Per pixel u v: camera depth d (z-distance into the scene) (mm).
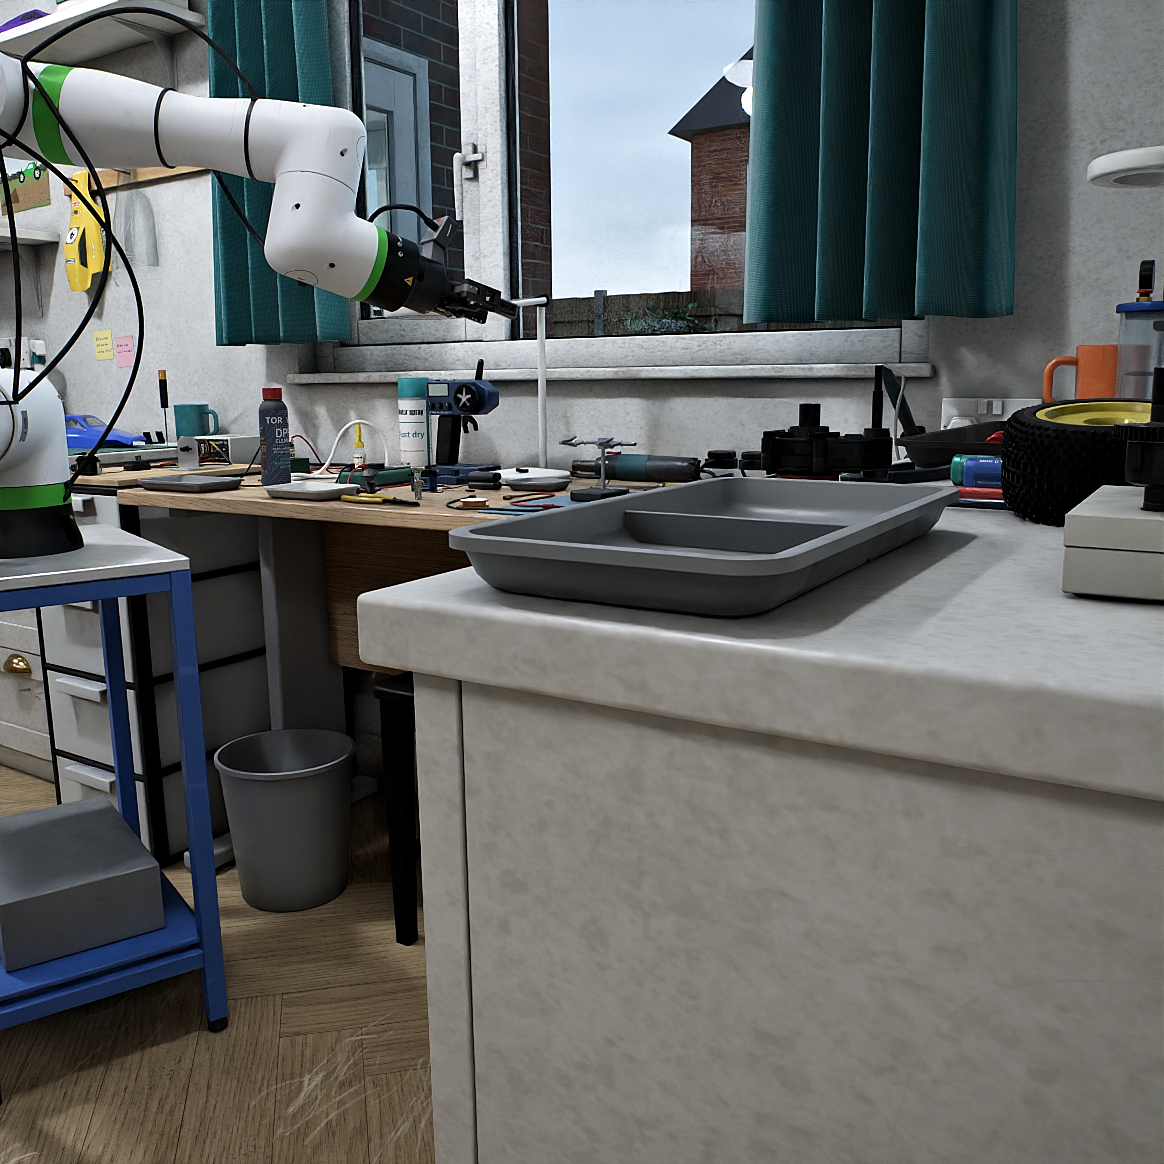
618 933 298
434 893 336
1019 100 1542
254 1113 1351
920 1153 259
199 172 2483
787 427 1817
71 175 2742
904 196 1560
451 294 1471
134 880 1489
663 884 287
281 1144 1295
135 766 2016
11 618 2442
